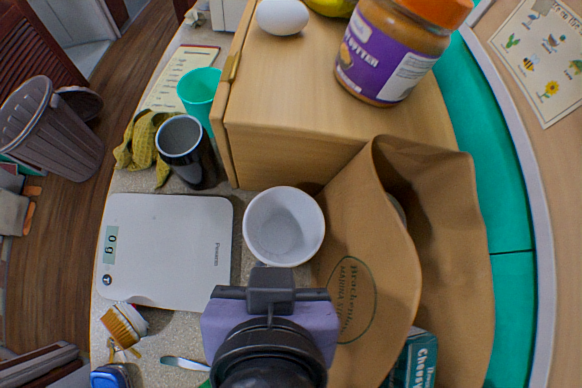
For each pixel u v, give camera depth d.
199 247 0.290
